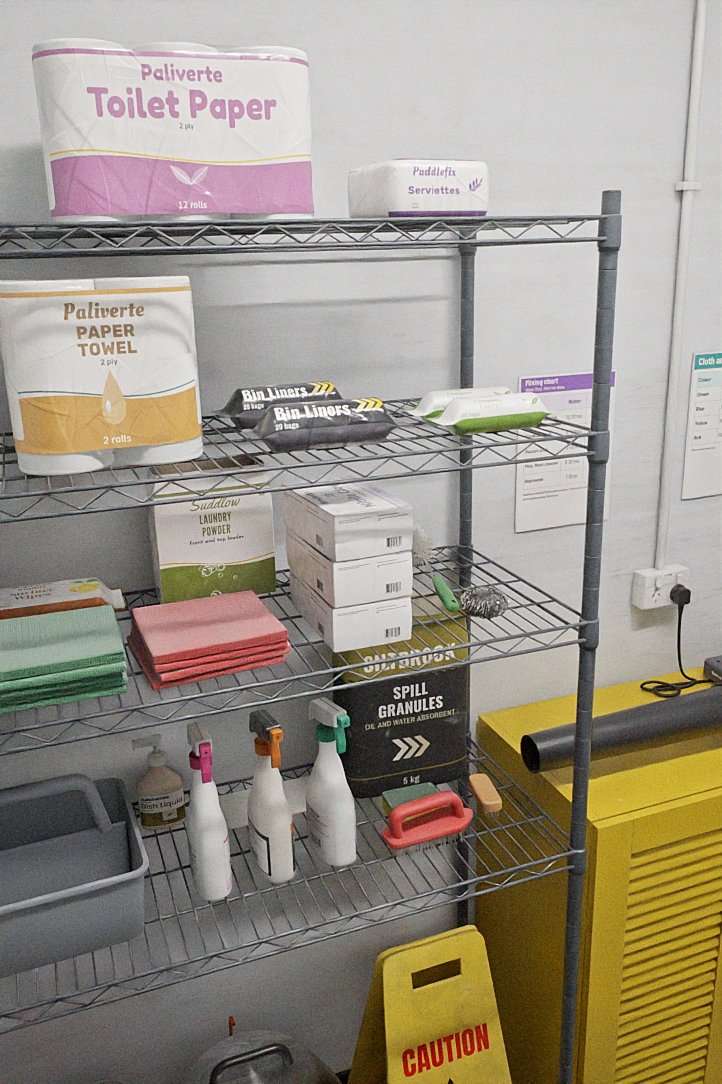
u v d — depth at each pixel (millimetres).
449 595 1405
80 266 1375
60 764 1580
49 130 1046
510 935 1851
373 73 1451
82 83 1023
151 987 1243
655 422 1833
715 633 2051
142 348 1074
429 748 1616
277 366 1525
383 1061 1854
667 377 1814
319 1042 1963
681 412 1850
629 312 1741
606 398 1242
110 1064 1787
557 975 1682
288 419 1142
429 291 1585
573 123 1596
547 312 1679
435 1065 1666
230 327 1480
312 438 1157
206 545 1427
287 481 1587
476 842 1967
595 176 1638
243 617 1269
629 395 1793
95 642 1167
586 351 1731
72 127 1035
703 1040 1746
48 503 1453
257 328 1496
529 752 1599
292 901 1836
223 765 1695
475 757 1793
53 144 1048
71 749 1580
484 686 1861
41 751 1562
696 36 1617
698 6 1604
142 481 1049
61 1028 1725
